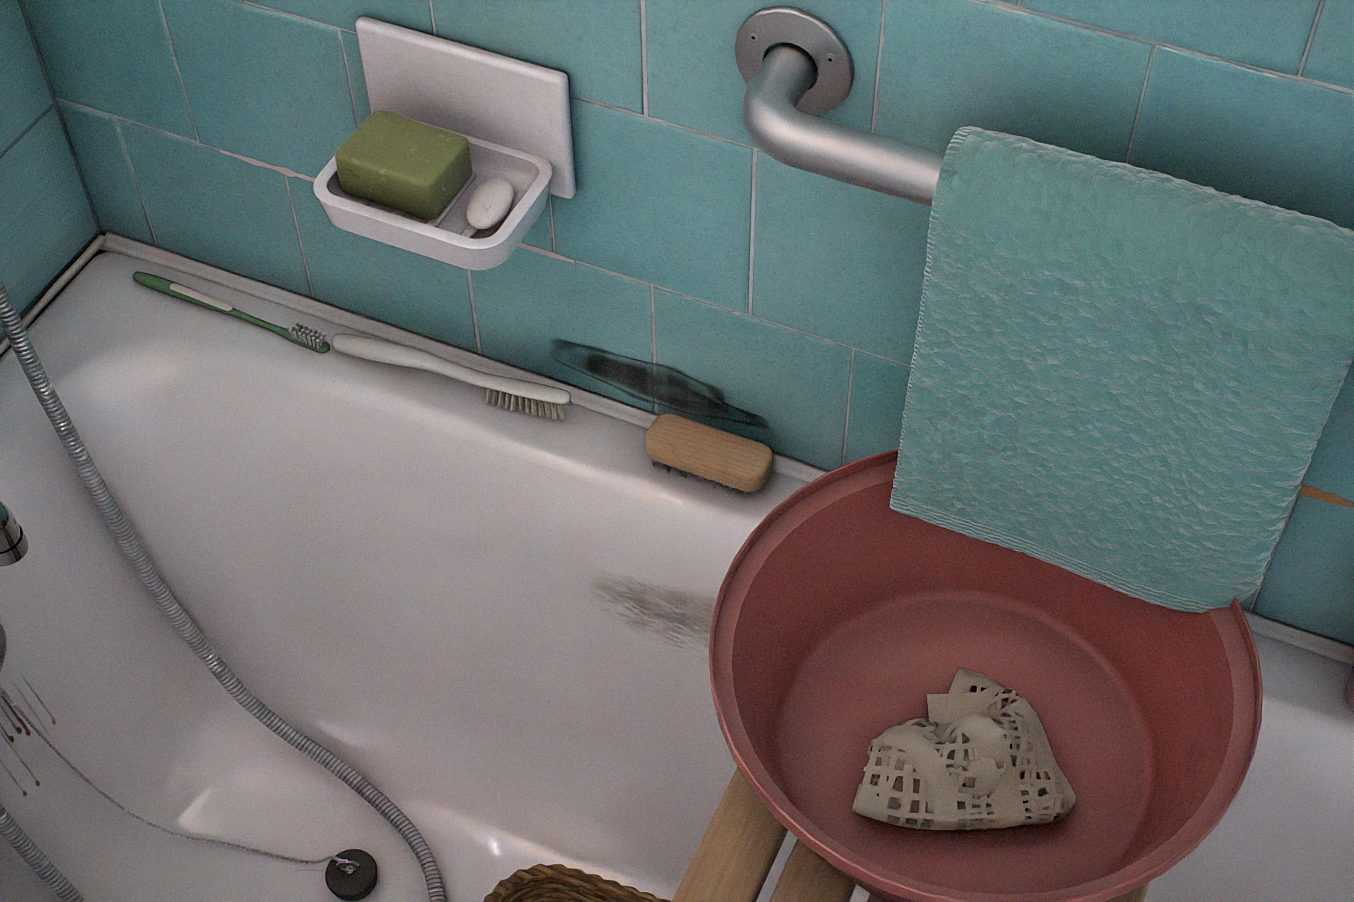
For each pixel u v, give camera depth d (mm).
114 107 1403
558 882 1436
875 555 1230
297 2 1231
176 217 1474
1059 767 1173
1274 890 1307
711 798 1509
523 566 1437
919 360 1078
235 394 1443
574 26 1140
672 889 1530
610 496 1363
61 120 1440
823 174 1031
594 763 1543
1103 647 1222
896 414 1278
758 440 1365
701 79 1128
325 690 1603
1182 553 1102
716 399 1351
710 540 1343
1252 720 1078
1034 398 1062
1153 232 951
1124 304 980
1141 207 954
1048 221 967
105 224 1525
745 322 1274
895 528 1224
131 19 1318
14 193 1412
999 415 1085
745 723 1099
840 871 1114
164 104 1374
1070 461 1087
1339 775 1222
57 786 1497
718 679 1101
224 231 1460
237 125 1354
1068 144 1045
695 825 1526
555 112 1185
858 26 1048
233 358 1445
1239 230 941
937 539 1234
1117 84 1001
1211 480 1043
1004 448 1103
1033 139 1053
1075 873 1126
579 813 1559
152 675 1563
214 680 1597
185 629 1528
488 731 1572
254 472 1471
